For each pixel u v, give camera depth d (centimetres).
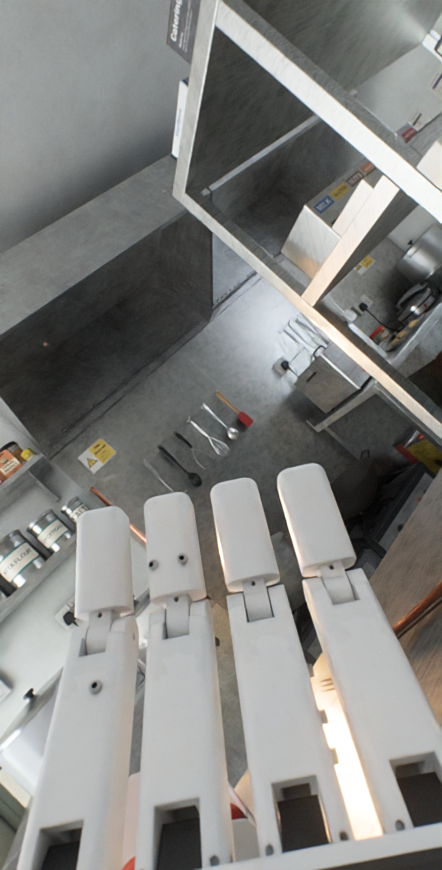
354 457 246.6
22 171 151.6
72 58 135.3
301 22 60.3
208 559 209.6
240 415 231.9
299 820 6.6
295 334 263.6
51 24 122.9
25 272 146.2
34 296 144.3
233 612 9.8
